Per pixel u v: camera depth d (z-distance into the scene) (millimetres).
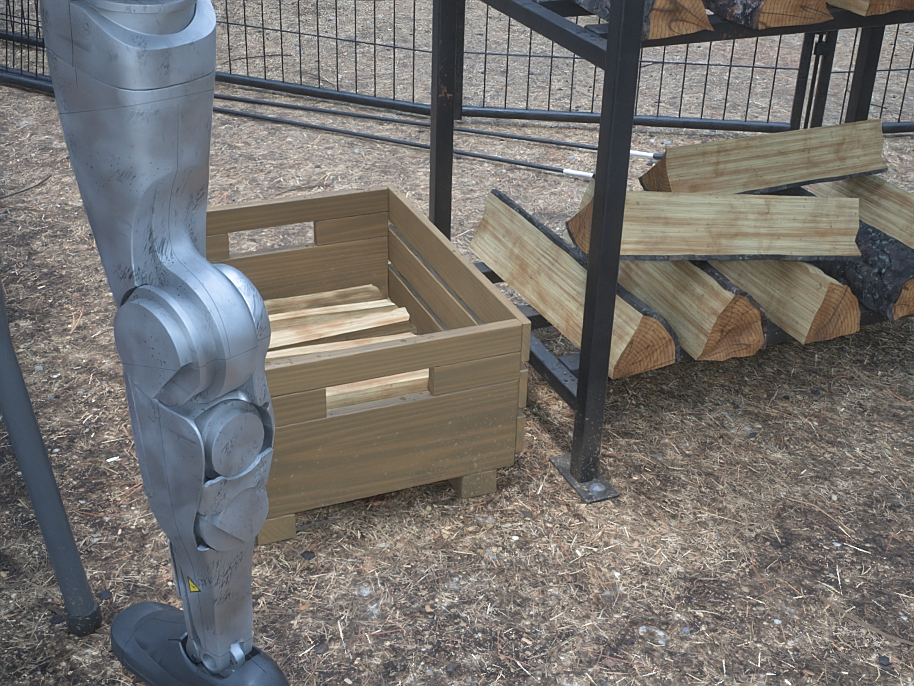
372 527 1258
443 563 1211
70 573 1076
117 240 836
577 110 2468
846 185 1731
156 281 852
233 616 988
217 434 878
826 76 2278
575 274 1428
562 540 1248
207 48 793
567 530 1262
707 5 1262
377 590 1173
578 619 1144
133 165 797
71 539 1067
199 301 830
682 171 1545
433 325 1472
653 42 1205
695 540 1253
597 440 1311
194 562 954
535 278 1491
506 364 1245
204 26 792
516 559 1219
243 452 904
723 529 1271
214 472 900
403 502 1297
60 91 806
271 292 1543
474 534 1253
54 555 1064
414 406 1224
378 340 1427
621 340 1331
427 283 1467
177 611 1098
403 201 1502
